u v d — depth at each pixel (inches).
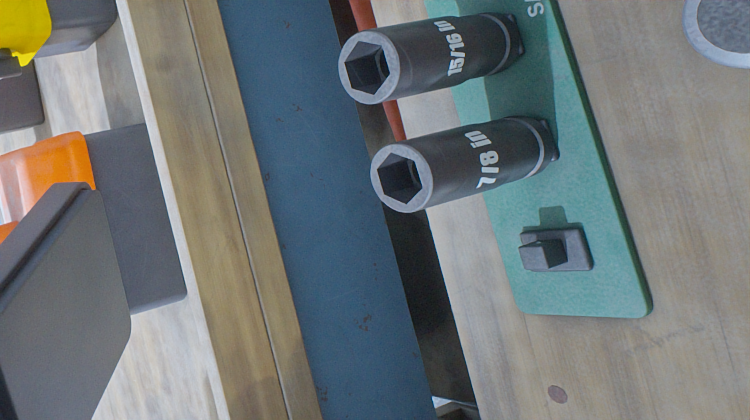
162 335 25.83
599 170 12.20
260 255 19.49
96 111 27.20
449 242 15.69
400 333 21.33
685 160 11.14
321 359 20.39
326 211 21.03
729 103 10.46
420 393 21.30
